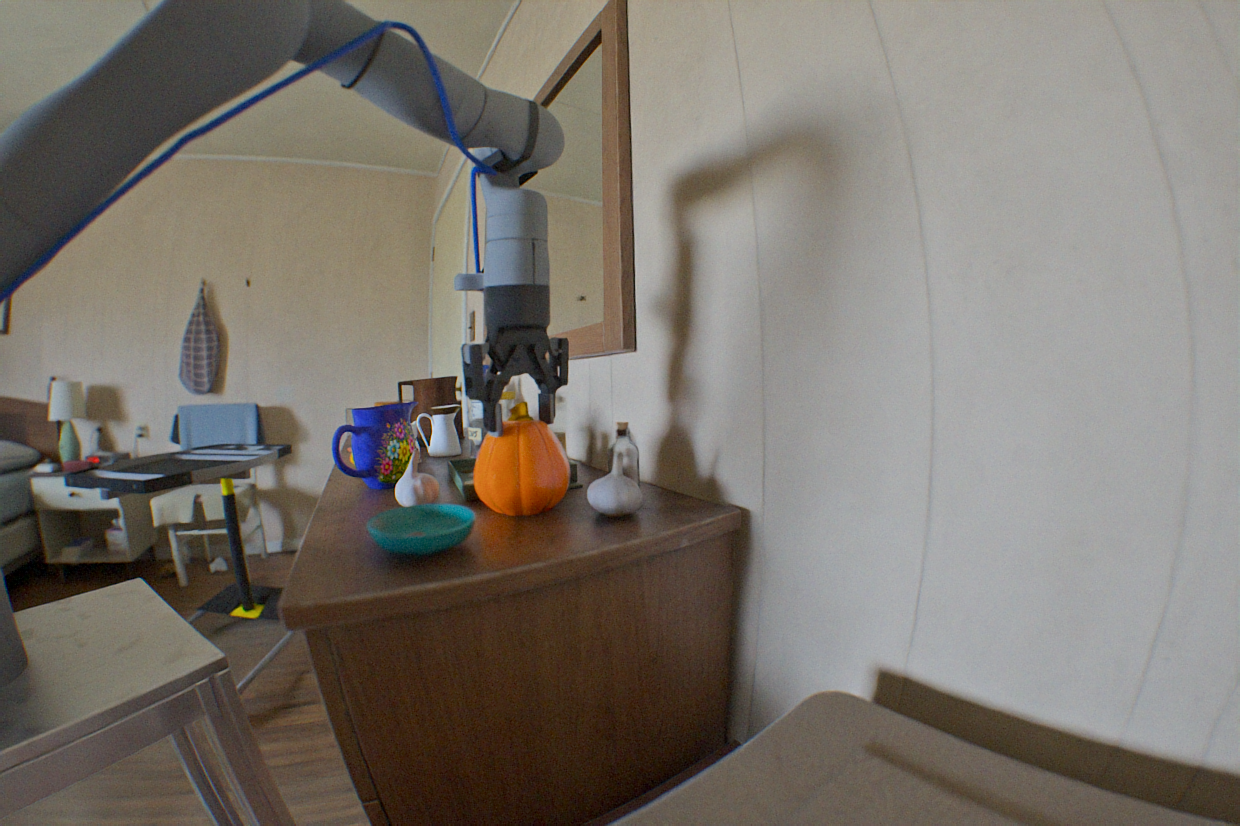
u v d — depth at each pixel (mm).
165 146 1519
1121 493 191
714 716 485
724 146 504
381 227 2426
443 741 297
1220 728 93
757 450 484
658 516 472
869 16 317
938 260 306
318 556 320
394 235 2477
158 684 204
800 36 388
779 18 407
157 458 1079
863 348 372
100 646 211
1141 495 178
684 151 568
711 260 536
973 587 279
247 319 1982
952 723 272
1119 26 146
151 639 253
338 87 1561
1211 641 118
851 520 382
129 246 1521
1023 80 220
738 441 508
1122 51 151
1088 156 194
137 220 1535
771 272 459
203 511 1803
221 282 1880
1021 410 256
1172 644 142
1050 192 223
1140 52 140
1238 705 88
